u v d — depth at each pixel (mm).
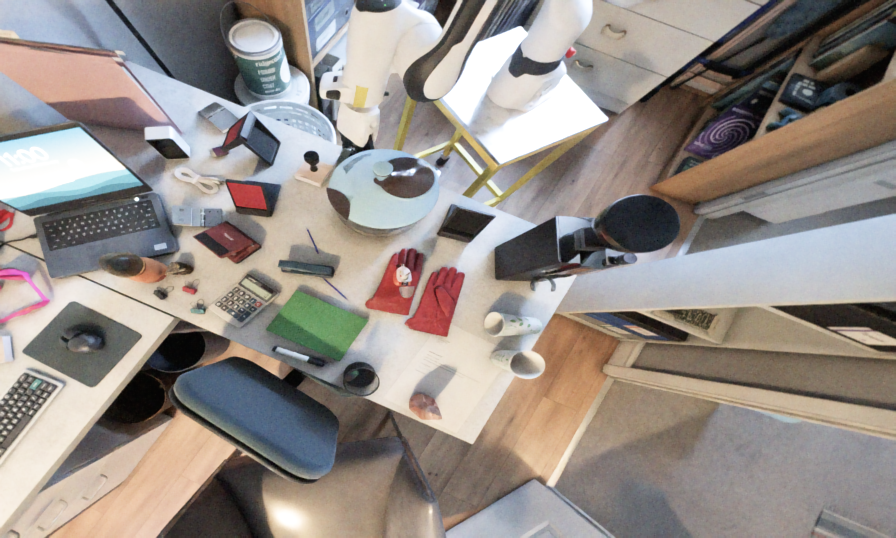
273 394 735
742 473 1418
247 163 802
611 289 1233
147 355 739
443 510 1361
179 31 933
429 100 535
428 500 715
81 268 733
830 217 1628
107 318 729
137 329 730
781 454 1435
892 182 1188
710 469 1417
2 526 663
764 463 1427
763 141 1191
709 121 1582
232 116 804
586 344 1490
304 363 728
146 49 828
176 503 1337
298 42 1057
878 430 722
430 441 1403
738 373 1005
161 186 786
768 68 1428
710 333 1066
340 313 731
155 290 731
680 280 979
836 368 824
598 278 1351
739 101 1462
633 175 1635
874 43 1132
